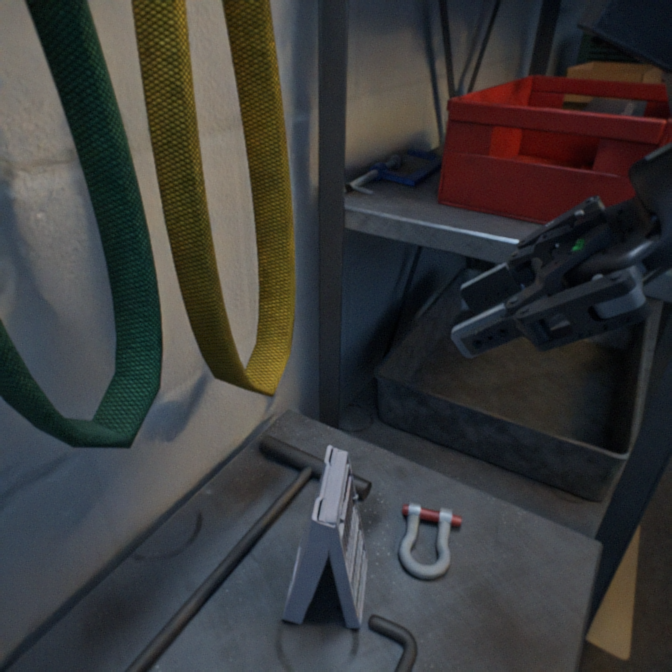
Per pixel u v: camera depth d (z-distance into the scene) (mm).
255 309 672
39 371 436
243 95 454
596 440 849
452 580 532
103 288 466
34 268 407
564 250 320
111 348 492
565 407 917
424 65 887
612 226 305
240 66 440
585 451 706
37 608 508
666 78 268
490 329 311
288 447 657
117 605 506
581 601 516
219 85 513
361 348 1007
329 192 645
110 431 385
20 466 447
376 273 965
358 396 939
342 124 595
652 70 1080
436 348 1070
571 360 1040
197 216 400
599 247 290
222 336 459
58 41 299
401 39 794
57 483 485
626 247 275
